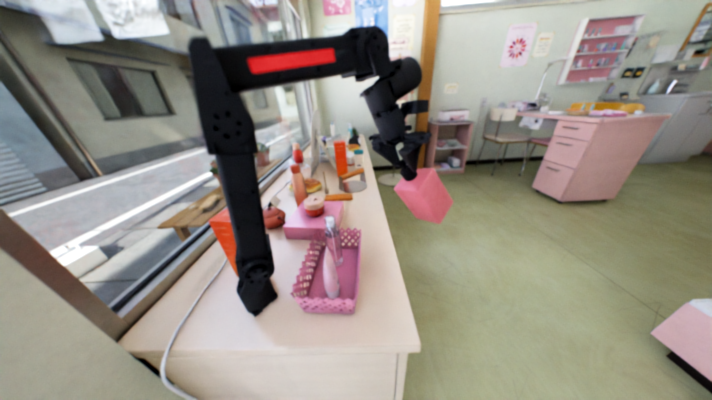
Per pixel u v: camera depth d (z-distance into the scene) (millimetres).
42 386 236
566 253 1166
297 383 380
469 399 642
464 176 2337
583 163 1473
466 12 1943
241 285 351
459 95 2301
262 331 343
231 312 379
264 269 333
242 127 238
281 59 245
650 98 2171
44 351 239
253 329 347
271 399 421
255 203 296
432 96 2309
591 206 1589
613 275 1013
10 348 216
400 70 335
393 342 313
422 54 2057
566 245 1224
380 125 370
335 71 283
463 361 733
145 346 334
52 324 247
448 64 2157
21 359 223
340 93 2303
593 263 1088
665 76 2182
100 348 290
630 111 1419
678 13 1932
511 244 1265
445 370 713
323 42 260
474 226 1460
